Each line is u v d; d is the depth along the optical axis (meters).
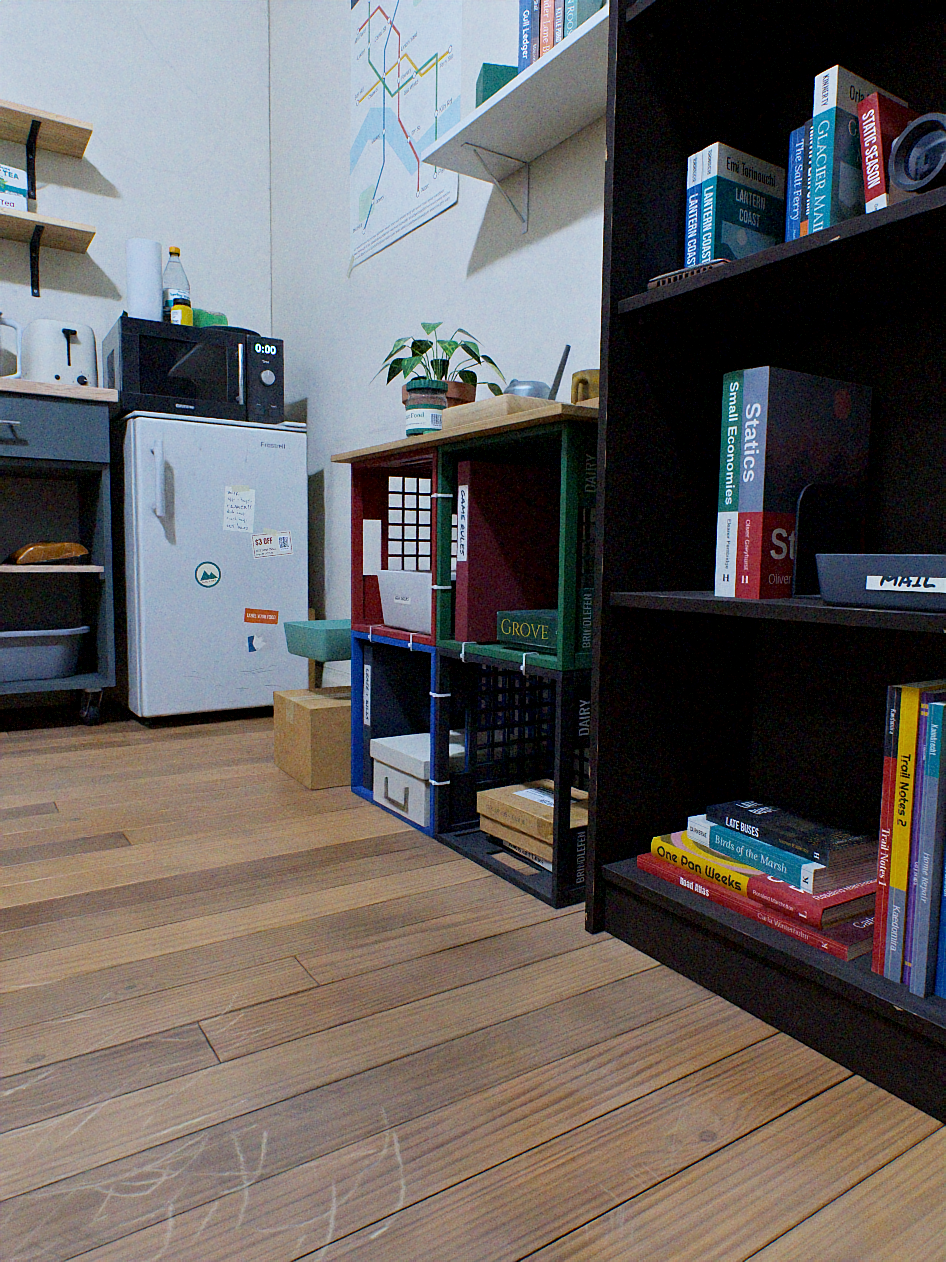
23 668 2.206
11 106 2.259
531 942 1.049
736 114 1.086
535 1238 0.595
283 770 1.849
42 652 2.223
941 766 0.737
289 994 0.920
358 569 1.655
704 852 1.008
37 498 2.503
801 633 1.134
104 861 1.304
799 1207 0.627
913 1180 0.655
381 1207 0.622
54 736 2.167
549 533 1.423
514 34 1.686
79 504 2.551
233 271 2.819
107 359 2.422
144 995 0.916
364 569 2.366
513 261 1.720
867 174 0.868
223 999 0.907
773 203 1.060
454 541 1.776
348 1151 0.679
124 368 2.233
